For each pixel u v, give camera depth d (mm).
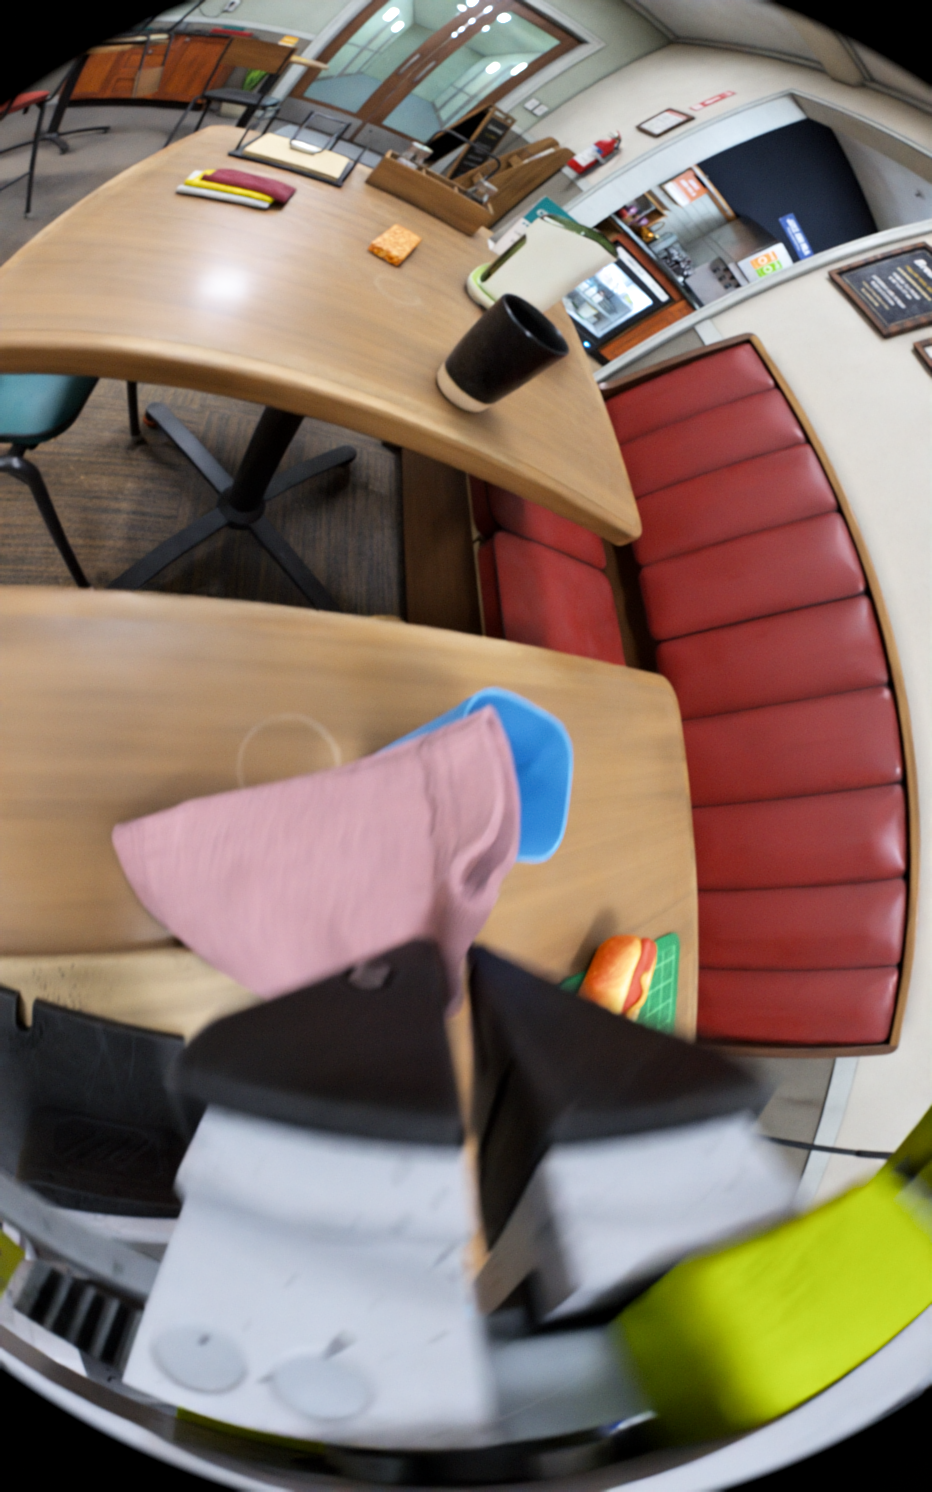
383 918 99
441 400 331
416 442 329
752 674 830
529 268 345
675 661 950
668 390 908
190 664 191
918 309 405
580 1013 54
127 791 164
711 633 902
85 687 155
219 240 191
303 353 246
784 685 790
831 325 633
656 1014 396
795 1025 698
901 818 620
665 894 433
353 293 283
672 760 476
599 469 492
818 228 1133
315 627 238
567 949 327
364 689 252
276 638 222
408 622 1076
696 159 741
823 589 725
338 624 248
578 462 460
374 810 128
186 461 821
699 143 630
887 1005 574
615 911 372
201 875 131
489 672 316
